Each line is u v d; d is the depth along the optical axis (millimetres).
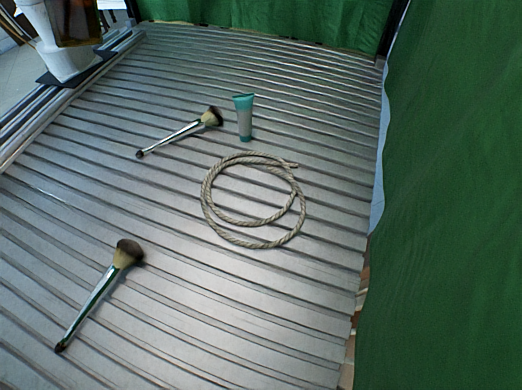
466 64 216
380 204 1285
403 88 459
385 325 229
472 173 169
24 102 522
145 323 306
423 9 386
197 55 658
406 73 454
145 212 394
